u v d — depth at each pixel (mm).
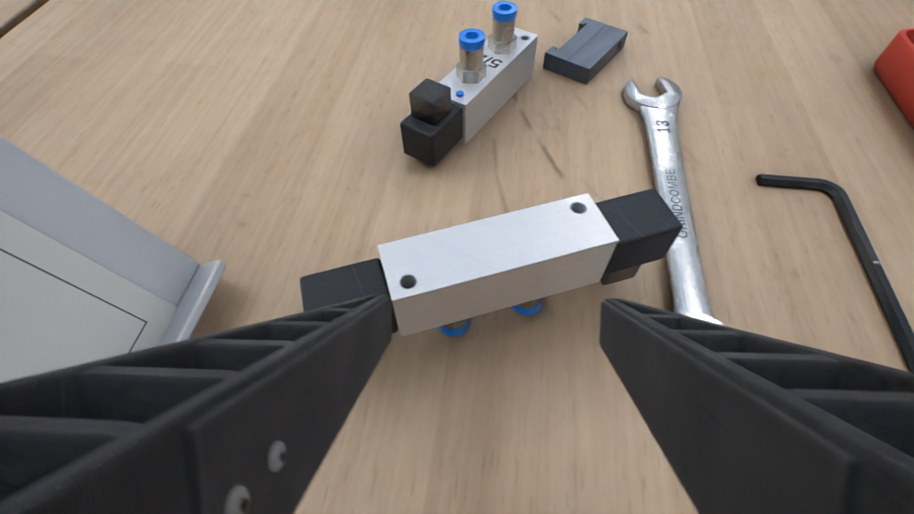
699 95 252
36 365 131
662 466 145
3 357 126
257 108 256
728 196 210
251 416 50
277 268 193
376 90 263
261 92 264
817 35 283
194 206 215
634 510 139
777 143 229
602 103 250
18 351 129
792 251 191
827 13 297
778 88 254
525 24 299
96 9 326
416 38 293
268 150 236
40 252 137
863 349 166
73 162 234
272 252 198
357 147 235
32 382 50
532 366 166
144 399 53
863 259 186
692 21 296
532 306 172
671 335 73
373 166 227
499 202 211
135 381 53
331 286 139
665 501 140
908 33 246
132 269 159
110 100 264
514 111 249
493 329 174
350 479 146
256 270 193
